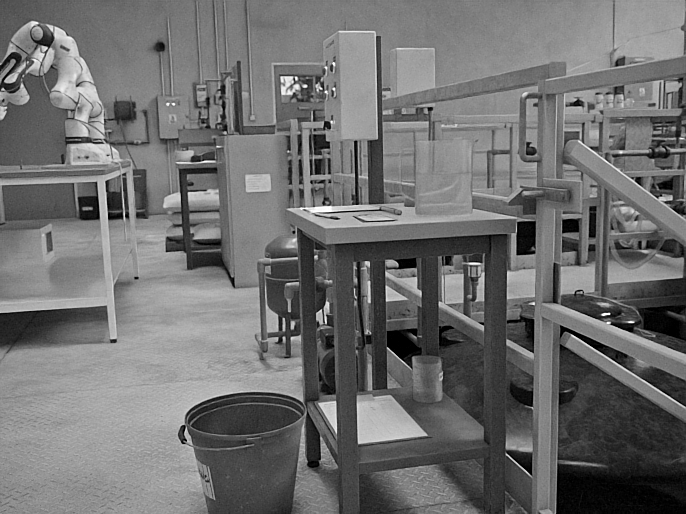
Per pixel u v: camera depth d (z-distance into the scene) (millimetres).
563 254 5183
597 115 3886
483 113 10977
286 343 3168
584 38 11179
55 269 4272
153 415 2520
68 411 2582
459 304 3854
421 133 10798
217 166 5338
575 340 1613
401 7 10452
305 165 4619
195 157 5537
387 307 3762
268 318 3885
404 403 2008
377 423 1858
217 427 1908
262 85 10160
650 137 5782
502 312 1665
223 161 4770
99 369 3065
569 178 11469
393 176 10795
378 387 2277
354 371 1602
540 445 1605
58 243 7278
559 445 2669
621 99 5570
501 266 1648
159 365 3098
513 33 10902
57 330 3751
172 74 9861
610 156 3731
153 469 2097
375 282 2223
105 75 9667
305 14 10154
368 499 1886
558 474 2606
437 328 2103
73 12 9465
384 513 1812
